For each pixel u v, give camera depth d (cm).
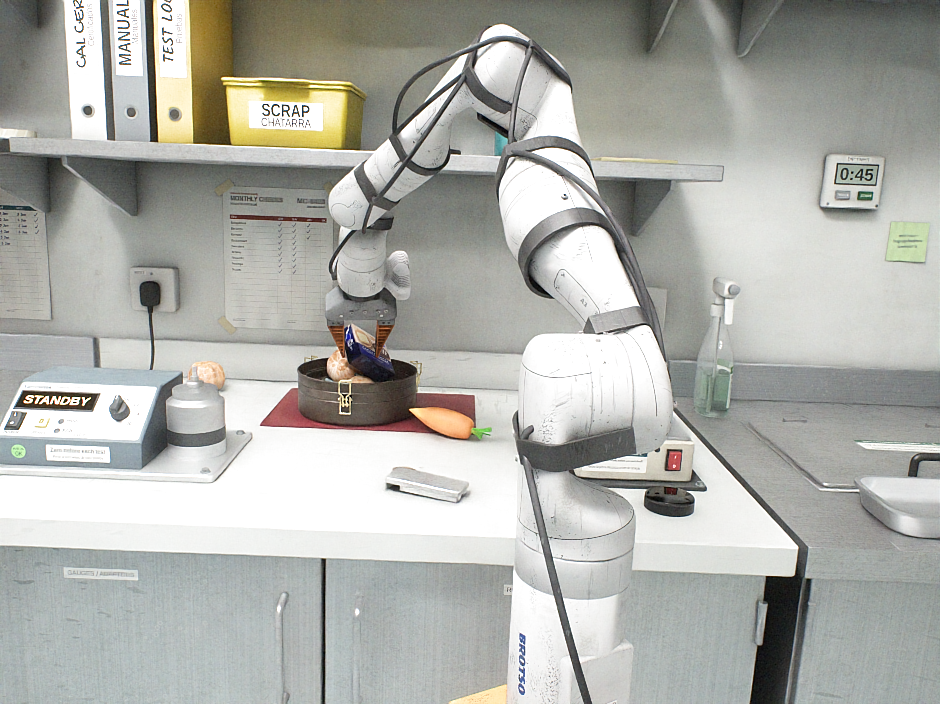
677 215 154.0
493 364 158.5
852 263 155.7
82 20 120.8
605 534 56.9
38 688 100.4
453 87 84.8
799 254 155.4
